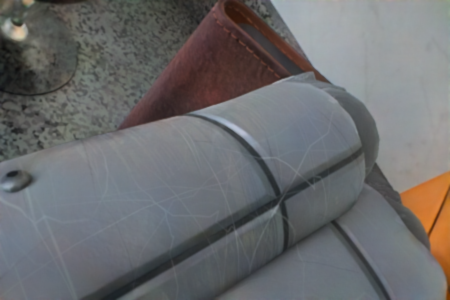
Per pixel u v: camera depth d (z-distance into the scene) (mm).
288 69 170
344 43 328
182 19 375
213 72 171
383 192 64
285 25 347
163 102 194
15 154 239
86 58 294
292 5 339
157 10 358
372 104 338
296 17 342
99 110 285
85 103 280
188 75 176
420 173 341
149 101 199
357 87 339
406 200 275
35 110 256
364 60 325
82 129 272
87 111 279
